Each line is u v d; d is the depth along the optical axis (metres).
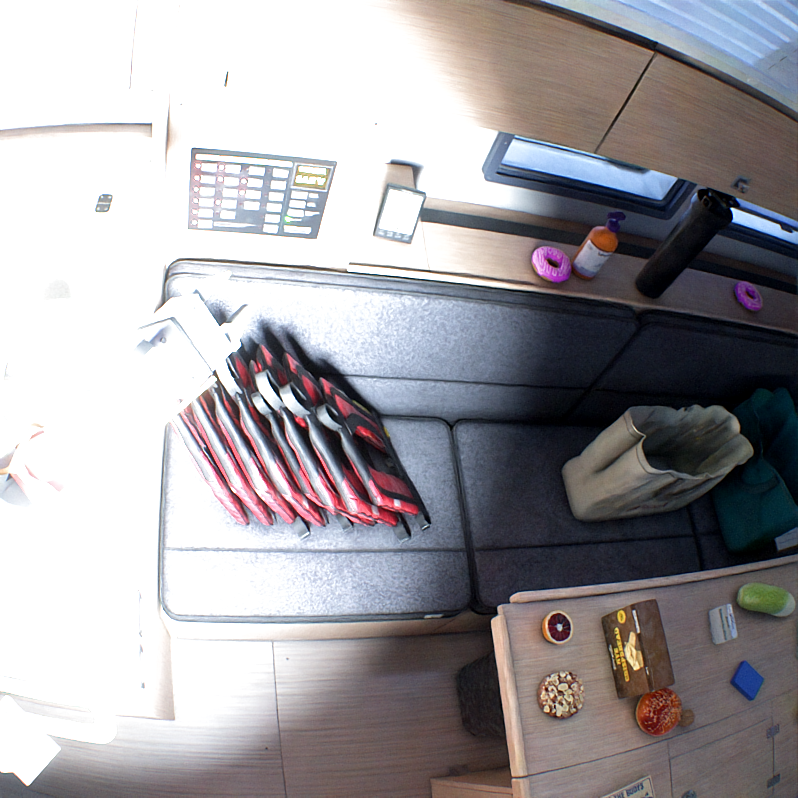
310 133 1.001
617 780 1.070
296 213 1.151
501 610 1.212
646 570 1.647
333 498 1.081
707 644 1.285
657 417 1.605
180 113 0.921
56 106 1.202
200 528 1.379
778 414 1.775
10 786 1.191
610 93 0.947
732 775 1.115
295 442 1.059
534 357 1.557
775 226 1.974
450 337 1.450
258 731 1.575
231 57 0.828
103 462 0.496
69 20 0.859
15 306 1.033
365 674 1.747
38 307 1.048
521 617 1.211
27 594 0.805
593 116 0.991
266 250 1.238
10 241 1.097
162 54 0.788
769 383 1.821
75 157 1.246
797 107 0.772
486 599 1.503
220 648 1.669
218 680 1.619
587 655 1.204
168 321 0.553
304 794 1.510
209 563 1.345
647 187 1.788
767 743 1.177
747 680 1.238
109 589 0.855
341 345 1.425
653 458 1.849
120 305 1.102
